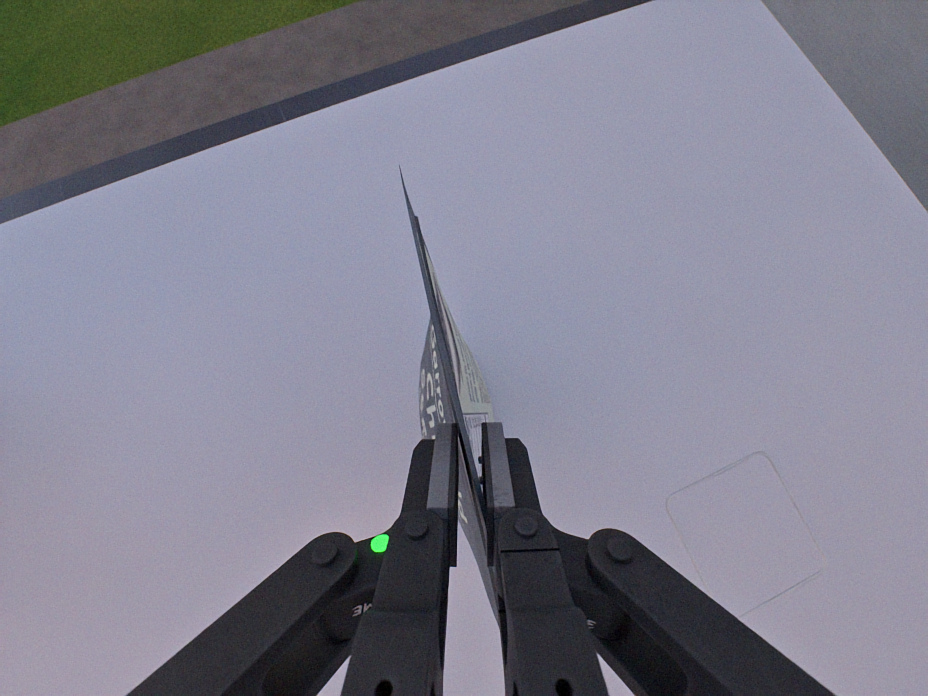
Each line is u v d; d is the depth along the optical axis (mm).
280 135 363
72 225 337
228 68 1399
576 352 321
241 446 298
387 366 315
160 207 343
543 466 299
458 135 367
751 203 357
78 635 266
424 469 103
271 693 68
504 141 366
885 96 915
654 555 72
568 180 358
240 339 317
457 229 344
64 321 317
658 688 68
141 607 271
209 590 275
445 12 1481
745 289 337
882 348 328
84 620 268
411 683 50
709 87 387
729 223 352
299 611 64
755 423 310
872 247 350
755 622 277
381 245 339
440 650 75
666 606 63
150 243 335
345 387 310
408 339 320
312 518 287
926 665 273
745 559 287
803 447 307
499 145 365
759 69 394
